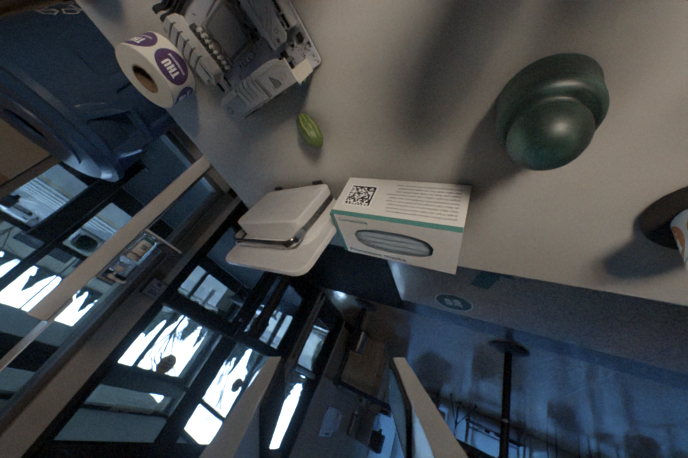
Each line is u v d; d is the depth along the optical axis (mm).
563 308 1615
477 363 3226
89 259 781
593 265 349
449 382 4857
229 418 80
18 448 1247
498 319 2085
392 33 236
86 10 368
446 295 2132
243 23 278
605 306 1441
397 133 315
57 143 894
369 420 5460
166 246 916
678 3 160
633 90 199
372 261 2193
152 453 1900
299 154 422
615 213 281
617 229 294
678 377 1682
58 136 850
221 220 2072
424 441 73
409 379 101
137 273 1649
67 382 1374
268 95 301
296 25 262
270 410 94
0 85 723
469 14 204
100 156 911
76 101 798
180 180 983
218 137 479
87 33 843
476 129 272
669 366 1630
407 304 2649
